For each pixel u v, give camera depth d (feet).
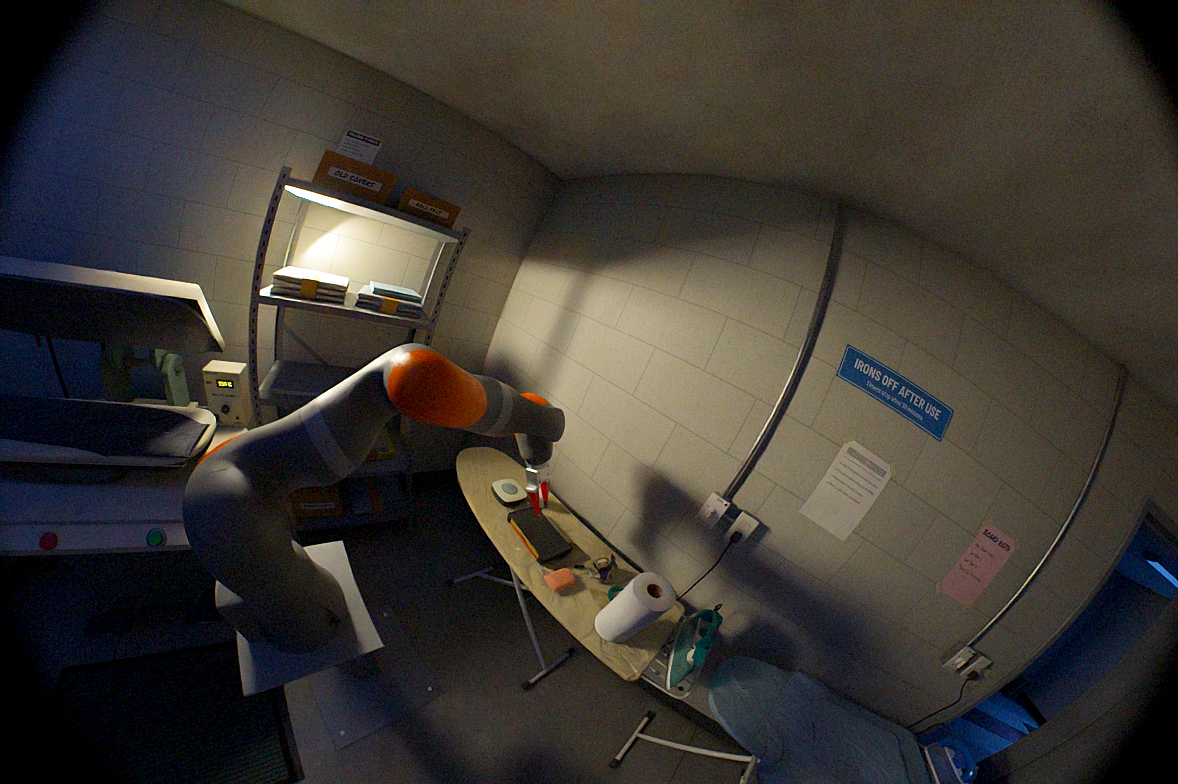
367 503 3.265
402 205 2.137
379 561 2.950
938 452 1.041
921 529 1.005
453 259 2.858
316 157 1.266
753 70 0.841
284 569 0.417
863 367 1.674
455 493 5.774
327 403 0.806
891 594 1.001
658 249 3.142
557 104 2.096
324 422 0.753
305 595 0.543
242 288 1.215
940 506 0.912
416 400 1.085
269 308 1.690
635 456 3.156
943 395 1.058
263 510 0.413
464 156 2.921
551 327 4.205
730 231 2.562
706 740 1.377
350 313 2.125
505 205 4.010
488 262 4.420
